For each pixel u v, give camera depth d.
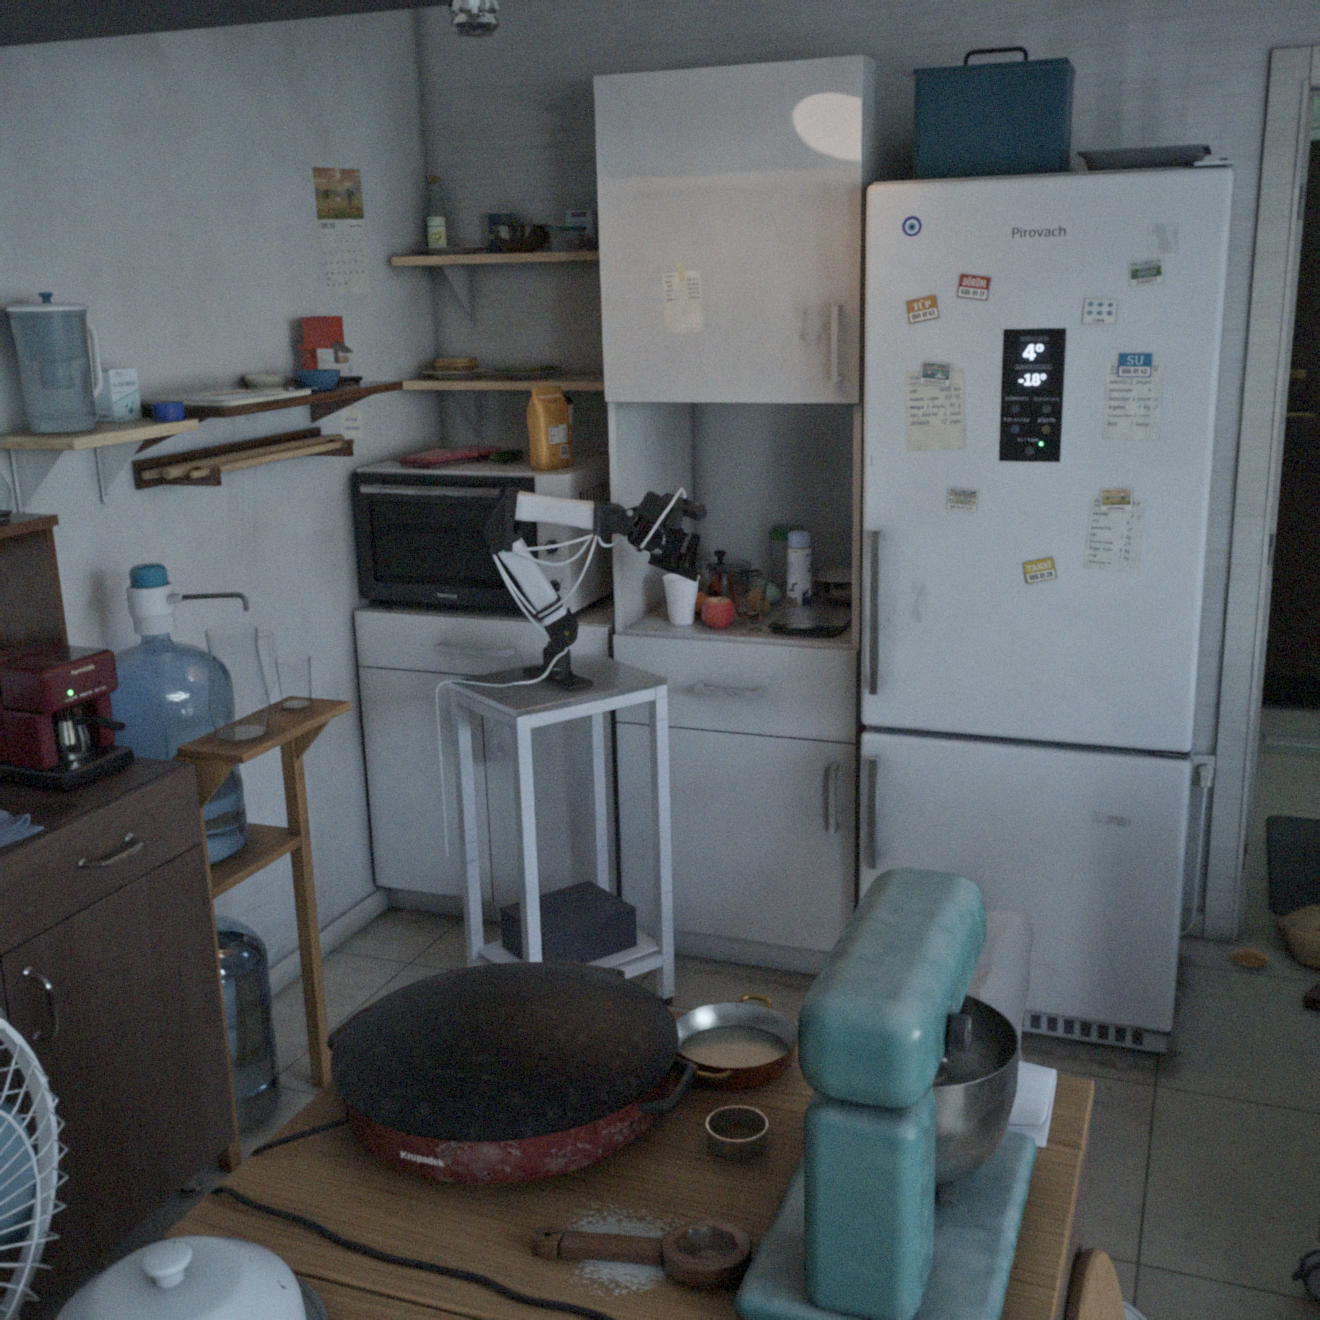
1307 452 5.366
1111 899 3.090
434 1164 1.456
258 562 3.416
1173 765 2.975
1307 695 5.574
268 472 3.428
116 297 2.929
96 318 2.882
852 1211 1.203
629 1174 1.493
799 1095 1.626
